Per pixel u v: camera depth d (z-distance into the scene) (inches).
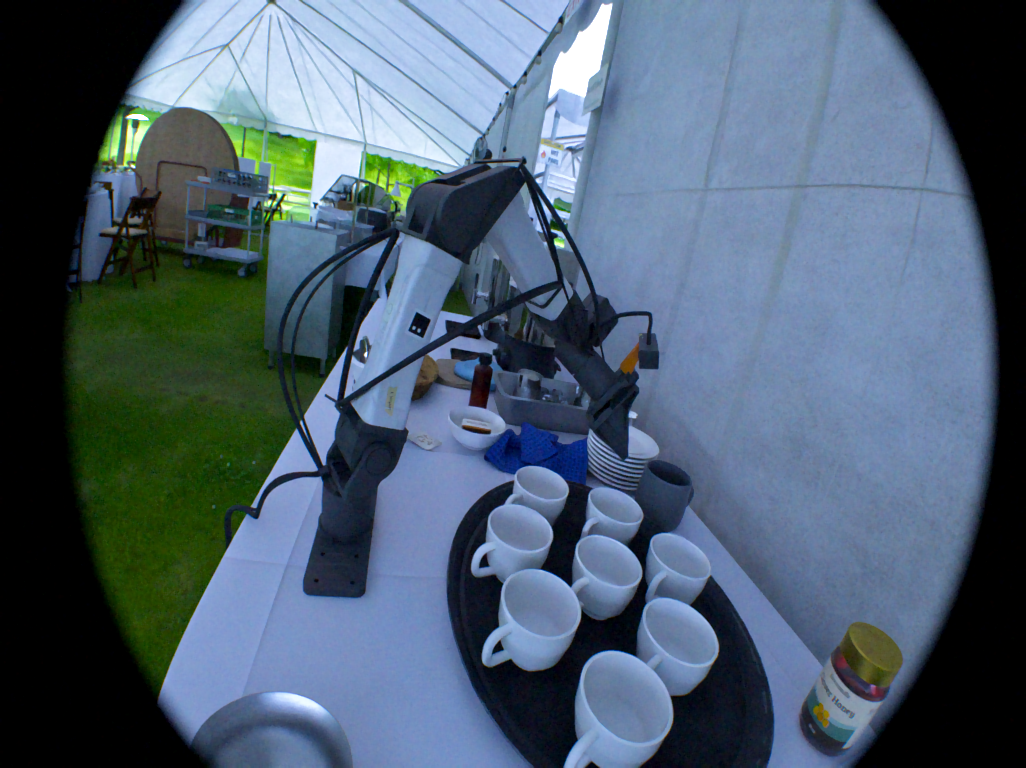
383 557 20.12
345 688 13.86
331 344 114.60
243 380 99.19
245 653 13.73
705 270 41.44
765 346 32.60
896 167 22.74
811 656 19.94
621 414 27.31
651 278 51.05
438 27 160.75
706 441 38.31
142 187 187.52
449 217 17.49
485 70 177.09
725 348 37.44
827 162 27.98
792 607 26.81
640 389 50.59
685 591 19.93
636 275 55.15
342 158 475.61
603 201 68.63
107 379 80.22
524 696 15.19
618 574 21.03
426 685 14.85
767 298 32.98
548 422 38.36
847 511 24.17
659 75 54.76
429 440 31.25
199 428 75.56
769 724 15.10
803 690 17.81
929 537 19.03
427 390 38.71
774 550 29.28
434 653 16.17
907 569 19.95
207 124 188.55
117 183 233.70
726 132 40.19
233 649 13.69
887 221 23.39
